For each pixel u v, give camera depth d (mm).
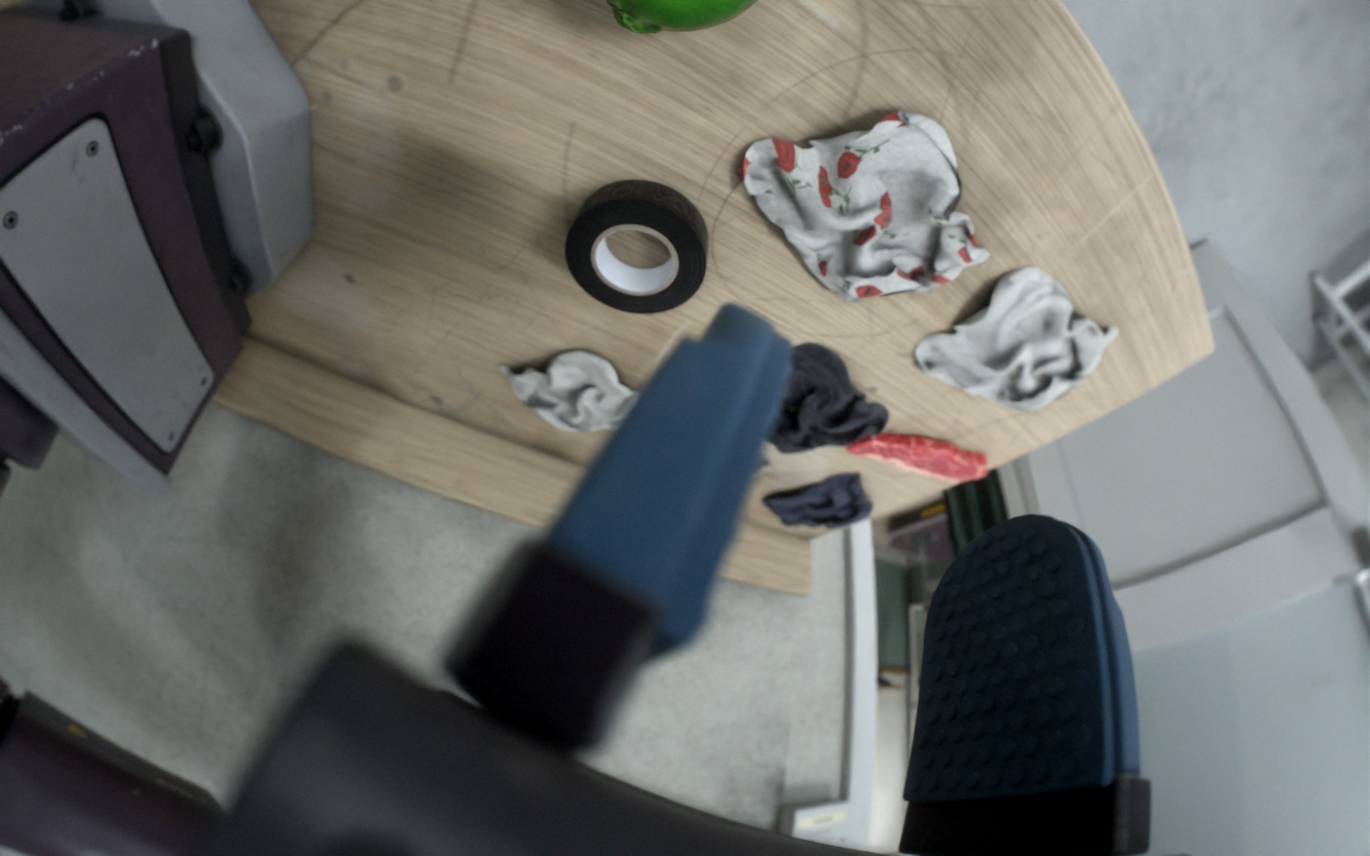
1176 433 735
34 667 105
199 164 117
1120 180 127
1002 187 153
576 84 149
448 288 252
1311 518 343
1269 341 506
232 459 285
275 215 166
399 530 340
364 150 173
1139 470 808
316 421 324
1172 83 452
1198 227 688
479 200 199
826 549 565
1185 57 387
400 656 296
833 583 544
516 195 196
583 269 208
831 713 453
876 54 123
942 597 79
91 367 89
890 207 166
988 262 186
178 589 219
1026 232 167
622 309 228
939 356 246
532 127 166
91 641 152
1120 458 867
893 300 219
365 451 337
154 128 80
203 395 178
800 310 237
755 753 392
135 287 104
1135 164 118
